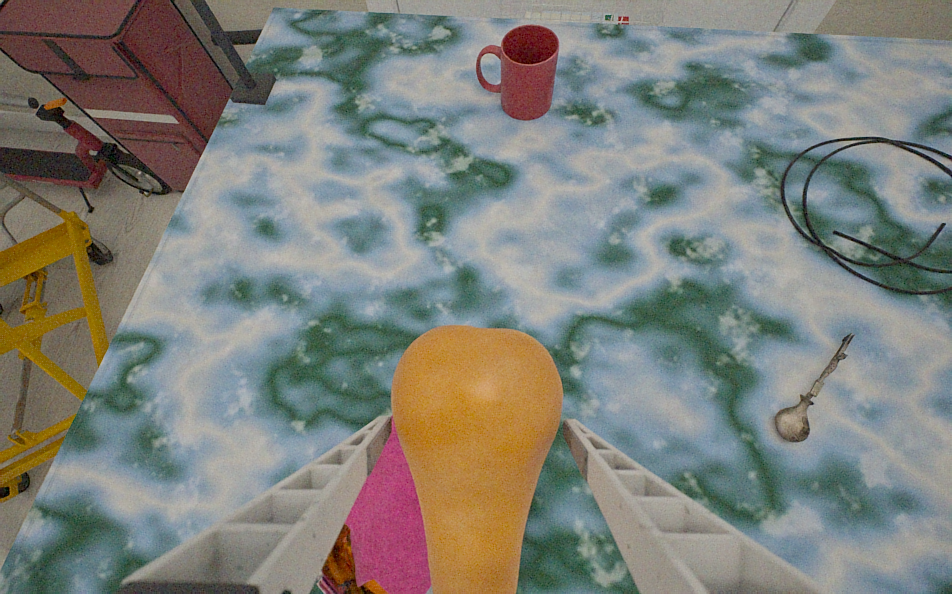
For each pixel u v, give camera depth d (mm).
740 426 487
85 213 1599
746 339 522
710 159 620
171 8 997
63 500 511
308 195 648
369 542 404
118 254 1521
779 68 672
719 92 663
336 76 735
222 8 1133
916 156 597
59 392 1347
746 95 657
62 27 903
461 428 142
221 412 536
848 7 899
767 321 528
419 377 150
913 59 660
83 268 1341
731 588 85
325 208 637
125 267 1499
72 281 1494
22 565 488
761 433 483
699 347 523
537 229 598
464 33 751
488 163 646
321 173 661
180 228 643
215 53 1273
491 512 148
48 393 1348
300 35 780
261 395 540
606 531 459
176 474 512
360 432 151
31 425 1314
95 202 1614
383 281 586
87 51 909
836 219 571
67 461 527
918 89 638
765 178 602
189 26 1059
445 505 149
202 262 618
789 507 455
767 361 511
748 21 959
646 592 88
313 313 576
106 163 1452
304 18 796
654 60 697
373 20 780
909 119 620
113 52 900
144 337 581
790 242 564
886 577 427
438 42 747
